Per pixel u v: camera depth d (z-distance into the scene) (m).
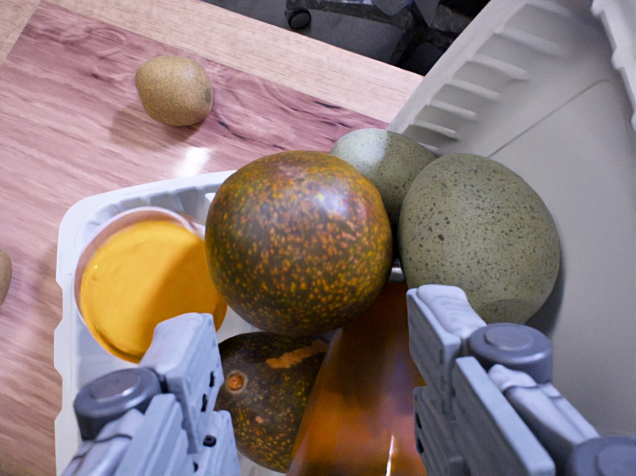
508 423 0.070
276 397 0.225
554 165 0.186
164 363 0.096
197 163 0.342
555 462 0.070
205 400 0.102
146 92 0.314
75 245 0.297
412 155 0.221
